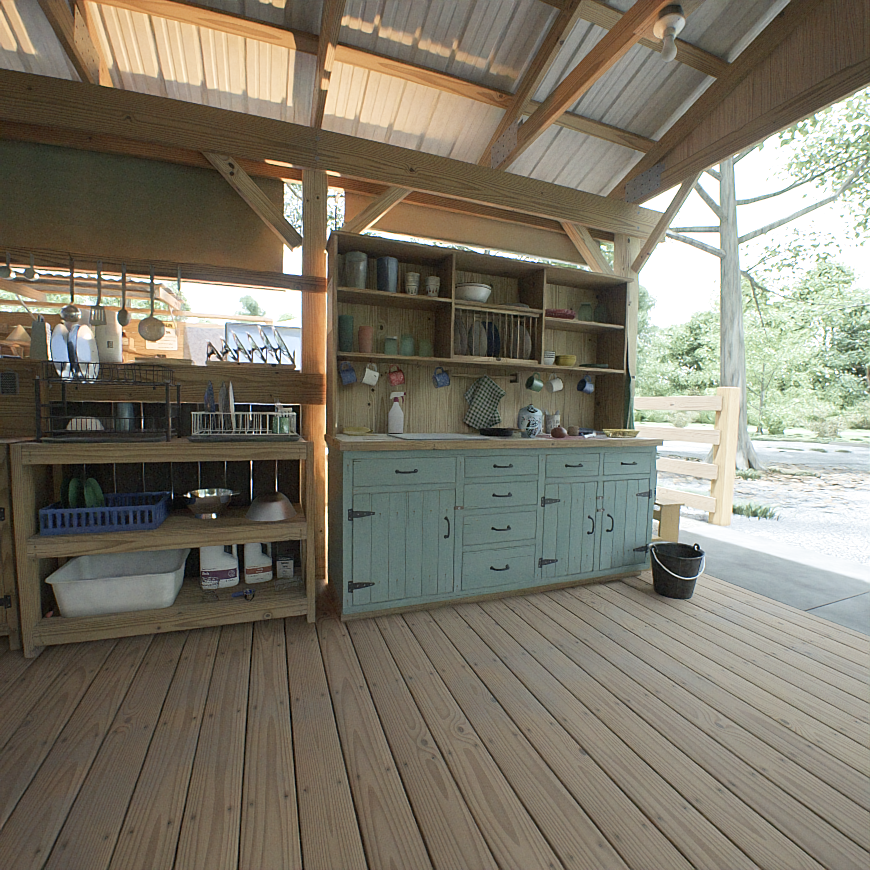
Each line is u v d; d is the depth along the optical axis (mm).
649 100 2788
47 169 2181
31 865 912
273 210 2437
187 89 2449
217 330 4639
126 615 1863
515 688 1640
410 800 1147
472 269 2736
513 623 2155
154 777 1183
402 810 1114
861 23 1929
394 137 2909
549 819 1091
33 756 1223
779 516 4497
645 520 2704
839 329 43637
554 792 1175
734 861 967
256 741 1340
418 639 1988
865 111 7550
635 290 3355
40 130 2116
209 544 1935
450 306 2489
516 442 2300
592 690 1629
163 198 2380
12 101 1930
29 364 2023
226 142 2270
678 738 1375
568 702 1560
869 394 41862
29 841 968
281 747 1320
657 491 4729
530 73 2474
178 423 2141
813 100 2119
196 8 2031
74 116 2024
